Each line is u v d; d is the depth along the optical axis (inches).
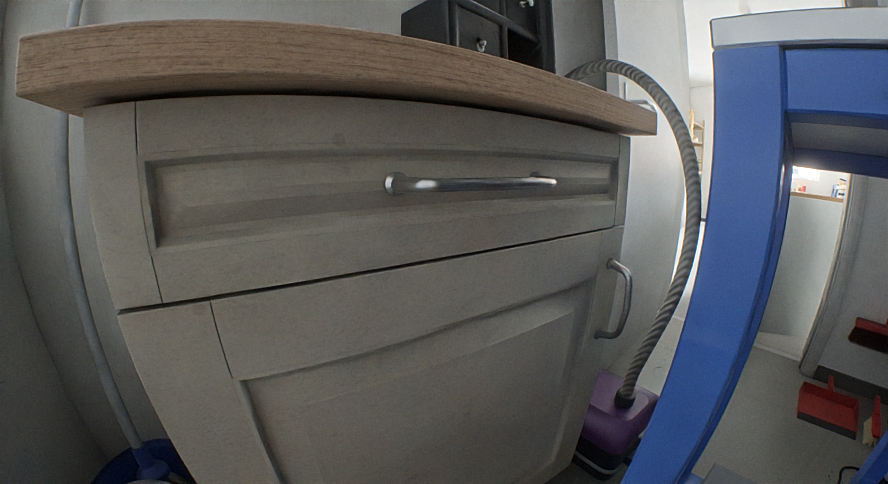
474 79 9.42
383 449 12.21
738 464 23.94
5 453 7.56
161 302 7.06
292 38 6.52
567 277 16.11
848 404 24.89
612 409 27.31
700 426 5.01
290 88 7.91
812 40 2.70
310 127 8.36
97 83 4.48
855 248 27.89
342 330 10.16
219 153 7.30
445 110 10.46
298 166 8.68
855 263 28.20
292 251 8.84
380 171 9.92
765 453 23.98
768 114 3.62
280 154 8.27
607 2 29.52
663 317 23.93
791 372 36.25
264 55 6.31
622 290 42.08
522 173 13.03
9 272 12.14
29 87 3.55
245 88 7.29
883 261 24.33
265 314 8.73
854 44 2.21
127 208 6.21
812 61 2.83
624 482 6.52
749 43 3.55
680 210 61.09
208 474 8.30
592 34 39.12
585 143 14.80
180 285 7.29
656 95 21.71
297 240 8.85
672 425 5.55
